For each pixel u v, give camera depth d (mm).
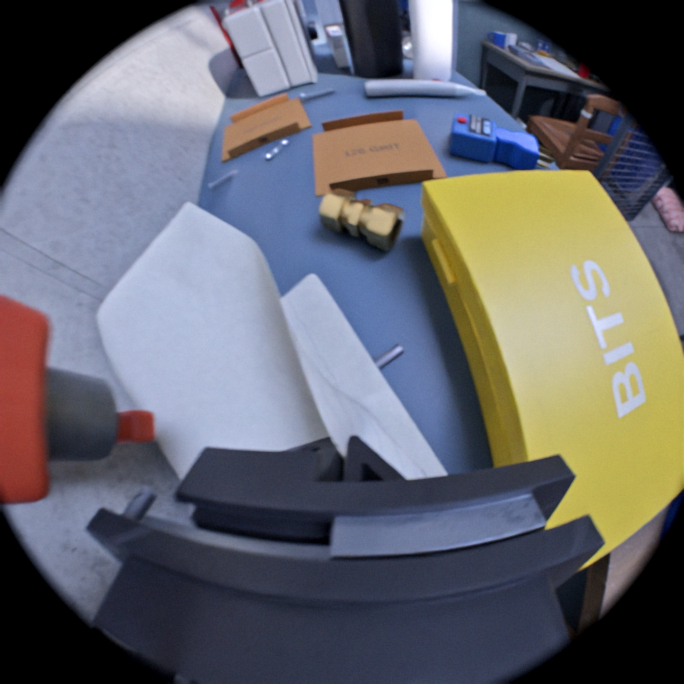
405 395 152
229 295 137
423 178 182
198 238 133
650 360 80
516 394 95
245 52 197
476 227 116
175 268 130
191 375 126
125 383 113
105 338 108
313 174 210
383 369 158
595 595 172
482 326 113
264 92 268
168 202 186
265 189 216
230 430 130
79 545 62
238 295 137
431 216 135
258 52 202
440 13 123
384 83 213
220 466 54
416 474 123
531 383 95
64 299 90
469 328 131
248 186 223
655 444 70
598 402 85
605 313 92
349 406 108
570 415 87
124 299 113
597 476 77
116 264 129
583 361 91
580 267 100
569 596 442
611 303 92
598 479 76
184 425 118
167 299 126
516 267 107
